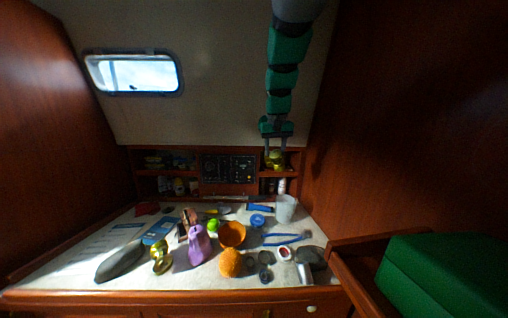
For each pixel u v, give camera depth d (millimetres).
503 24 136
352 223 358
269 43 225
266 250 412
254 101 534
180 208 639
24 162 328
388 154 267
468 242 130
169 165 750
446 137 184
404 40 235
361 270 179
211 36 428
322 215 503
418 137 217
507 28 134
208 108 541
